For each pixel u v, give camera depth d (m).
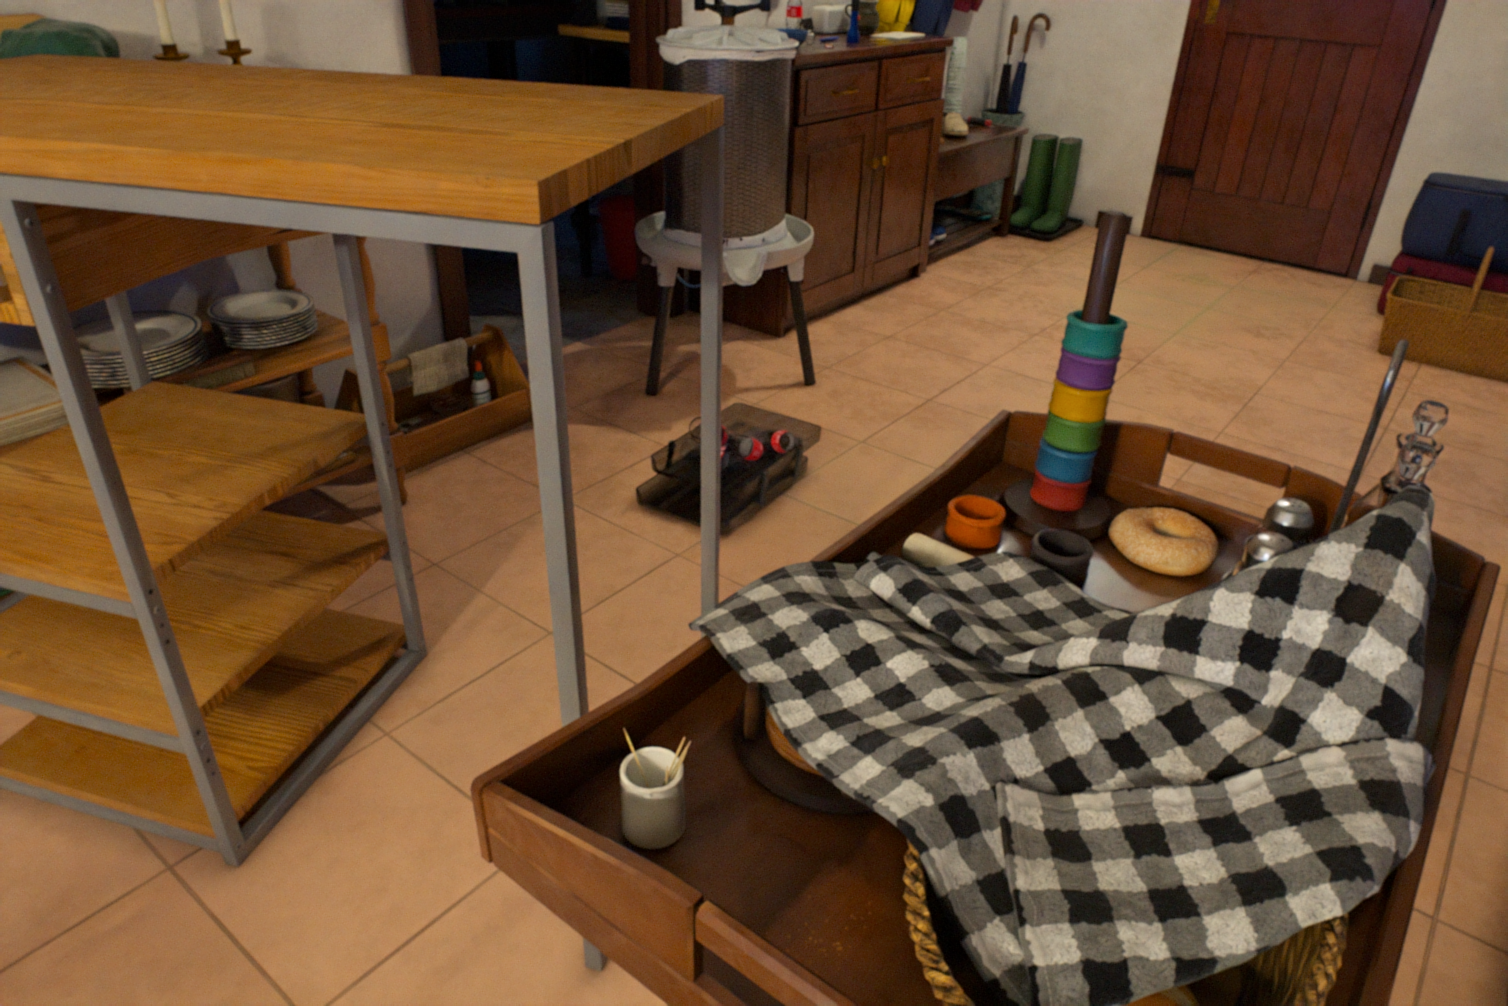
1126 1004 0.427
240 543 1.642
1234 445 2.646
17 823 1.441
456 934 1.309
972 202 4.721
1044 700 0.558
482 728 1.646
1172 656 0.572
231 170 0.842
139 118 0.975
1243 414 2.821
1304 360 3.203
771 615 0.680
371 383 1.515
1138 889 0.471
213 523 1.281
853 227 3.332
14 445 1.611
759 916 0.525
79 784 1.427
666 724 0.649
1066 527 0.851
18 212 0.931
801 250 2.663
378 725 1.644
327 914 1.329
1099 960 0.434
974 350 3.189
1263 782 0.512
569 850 0.487
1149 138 4.292
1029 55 4.474
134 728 1.294
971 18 4.277
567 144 0.900
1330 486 0.798
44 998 1.208
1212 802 0.513
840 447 2.569
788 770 0.603
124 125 0.941
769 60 2.431
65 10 1.774
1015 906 0.462
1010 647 0.663
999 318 3.461
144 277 1.110
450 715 1.670
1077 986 0.426
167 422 1.531
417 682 1.739
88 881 1.359
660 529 2.200
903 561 0.751
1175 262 4.131
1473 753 1.652
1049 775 0.533
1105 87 4.324
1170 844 0.493
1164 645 0.574
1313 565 0.547
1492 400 2.967
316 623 1.771
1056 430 0.842
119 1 1.835
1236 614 0.558
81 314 1.965
